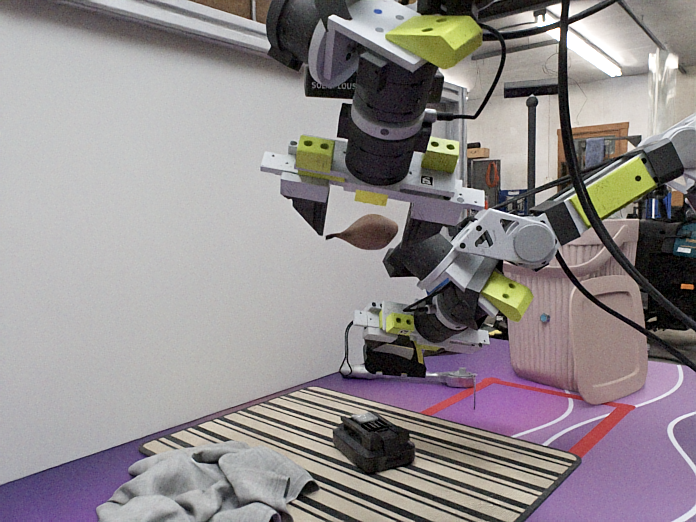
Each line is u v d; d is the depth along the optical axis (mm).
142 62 800
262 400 979
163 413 848
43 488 674
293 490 633
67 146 727
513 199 759
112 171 773
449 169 490
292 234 1034
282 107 1003
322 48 407
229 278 931
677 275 3827
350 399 964
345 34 388
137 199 803
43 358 716
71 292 738
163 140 830
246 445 770
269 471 615
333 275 1124
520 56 5968
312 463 719
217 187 905
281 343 1025
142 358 819
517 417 876
